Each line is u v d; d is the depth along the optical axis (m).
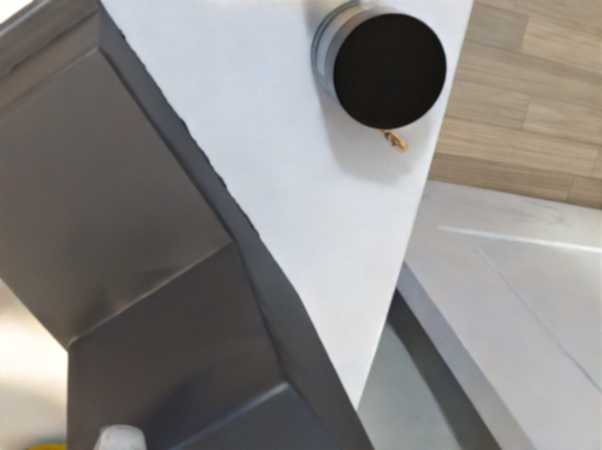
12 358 0.435
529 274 1.031
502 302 0.917
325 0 0.380
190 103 0.390
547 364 0.794
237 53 0.383
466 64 1.248
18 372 0.441
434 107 0.421
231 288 0.275
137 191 0.283
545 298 0.966
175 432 0.225
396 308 1.202
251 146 0.409
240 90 0.393
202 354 0.252
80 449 0.243
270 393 0.219
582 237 1.244
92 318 0.302
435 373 1.044
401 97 0.363
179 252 0.299
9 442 0.463
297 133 0.411
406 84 0.360
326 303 0.466
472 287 0.938
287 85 0.397
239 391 0.225
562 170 1.389
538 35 1.251
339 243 0.448
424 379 1.025
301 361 0.274
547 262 1.093
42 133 0.264
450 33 0.403
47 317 0.297
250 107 0.398
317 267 0.452
